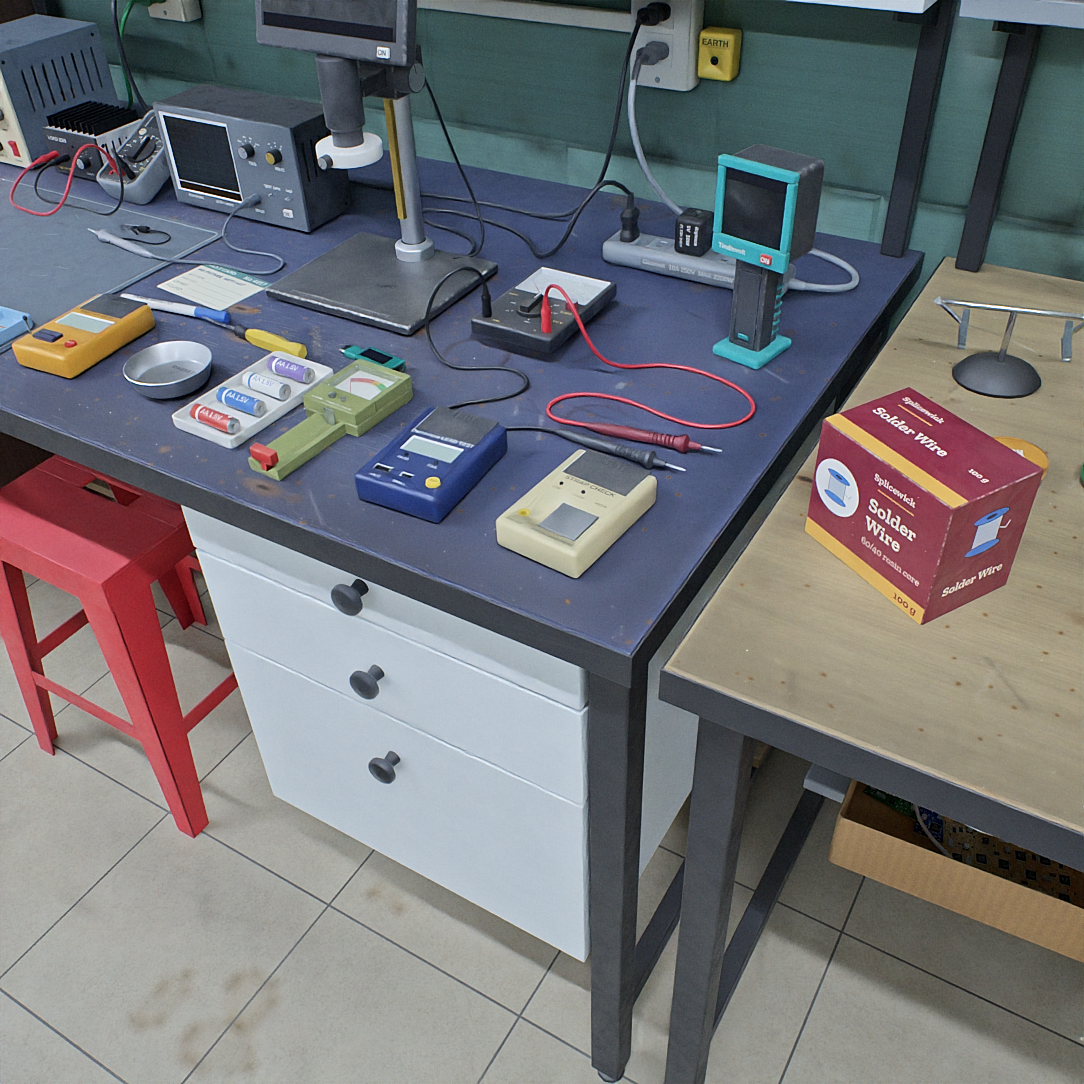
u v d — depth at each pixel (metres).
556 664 0.794
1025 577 0.743
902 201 1.105
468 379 0.979
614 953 1.018
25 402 0.976
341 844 1.473
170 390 0.949
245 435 0.907
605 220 1.249
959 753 0.627
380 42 0.922
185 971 1.336
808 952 1.325
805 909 1.371
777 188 0.870
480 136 1.376
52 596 1.899
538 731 0.860
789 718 0.653
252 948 1.357
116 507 1.346
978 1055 1.221
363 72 1.000
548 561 0.761
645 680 0.801
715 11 1.130
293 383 0.980
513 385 0.968
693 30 1.120
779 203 0.876
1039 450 0.827
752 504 0.845
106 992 1.318
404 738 0.985
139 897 1.420
